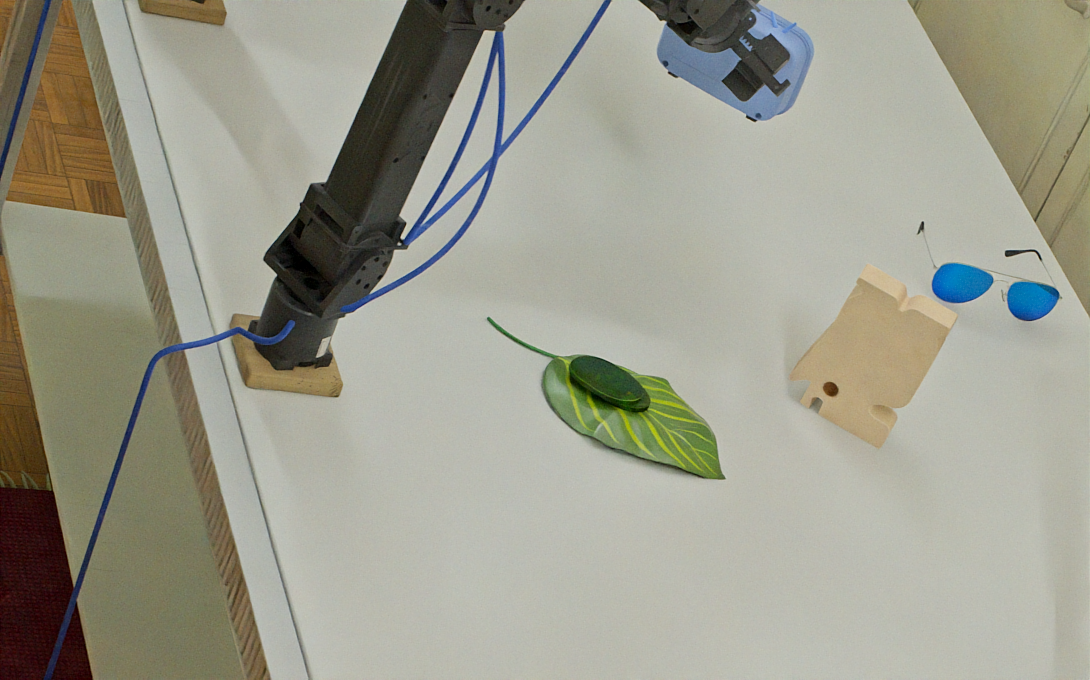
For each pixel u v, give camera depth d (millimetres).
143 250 2794
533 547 2623
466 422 2718
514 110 3137
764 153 3260
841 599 2729
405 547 2560
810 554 2762
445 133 3057
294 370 2654
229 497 2529
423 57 2505
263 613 2440
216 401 2615
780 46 2859
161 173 2832
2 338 3817
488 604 2545
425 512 2604
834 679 2641
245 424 2602
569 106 3183
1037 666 2763
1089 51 3485
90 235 3630
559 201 3042
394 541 2560
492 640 2513
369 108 2550
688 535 2716
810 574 2740
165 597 3215
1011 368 3123
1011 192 3397
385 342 2761
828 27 3526
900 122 3421
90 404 3402
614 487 2728
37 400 3379
